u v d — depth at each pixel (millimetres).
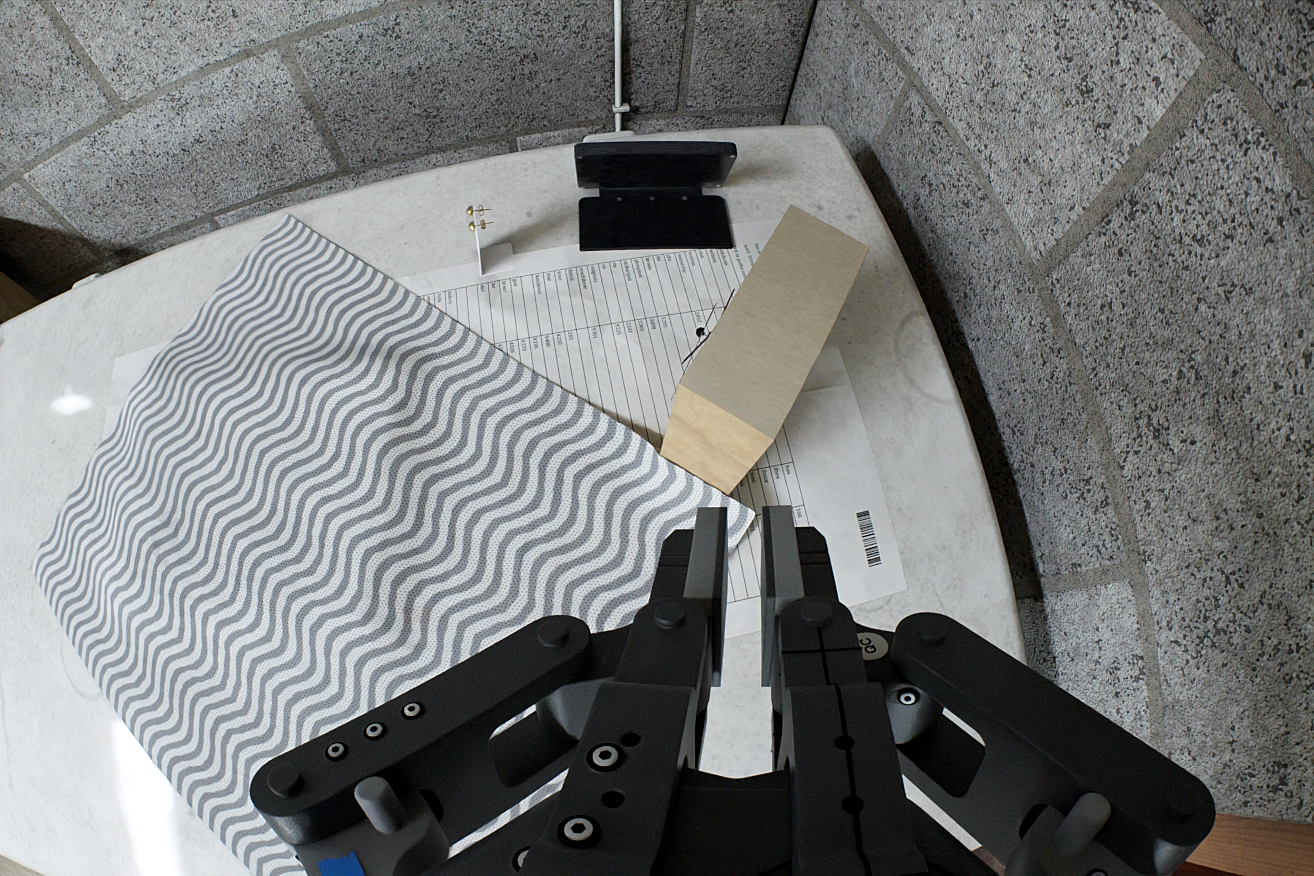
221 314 408
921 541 329
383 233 425
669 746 60
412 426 361
